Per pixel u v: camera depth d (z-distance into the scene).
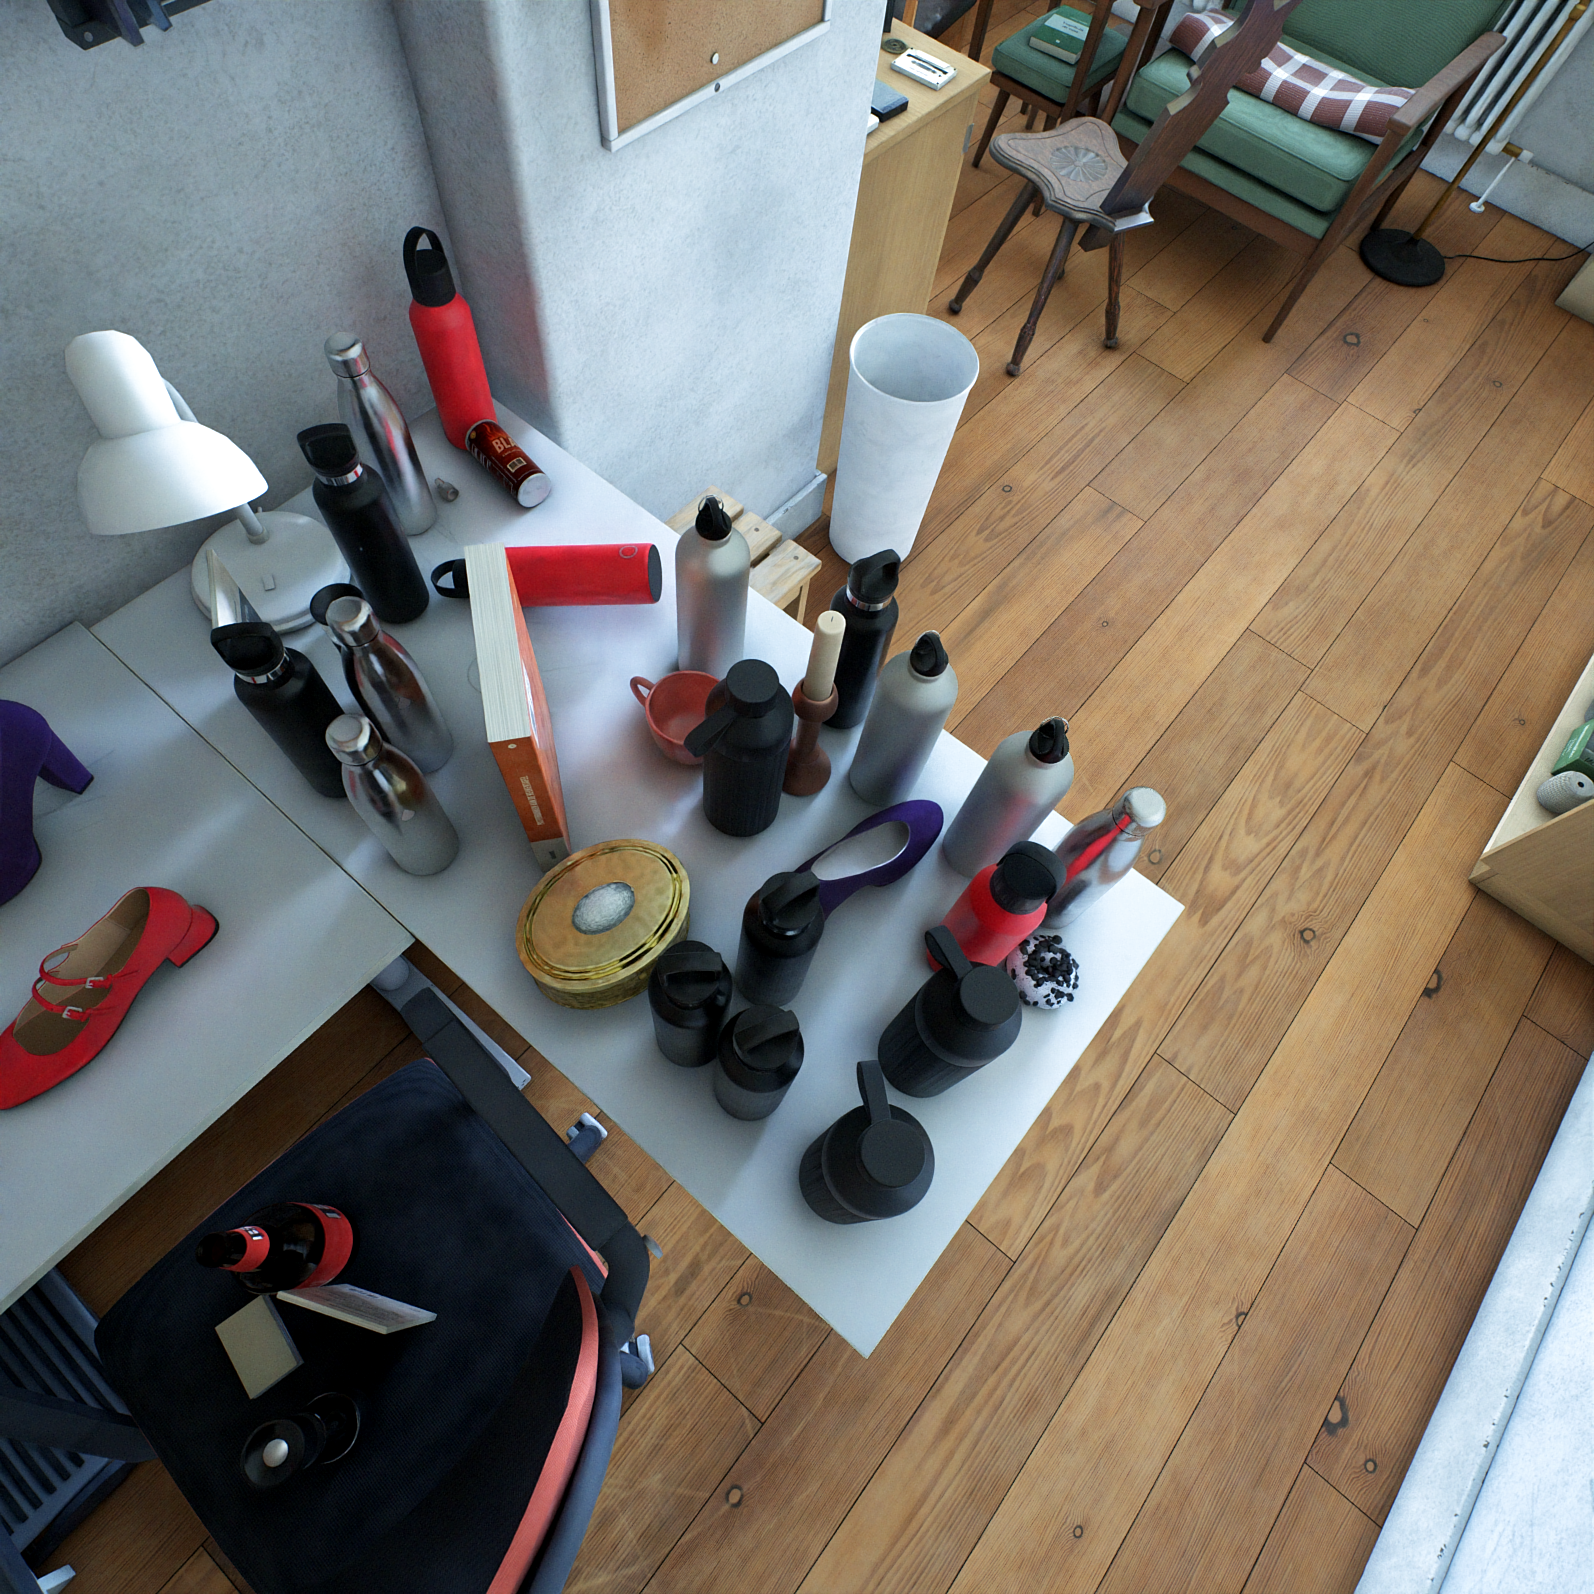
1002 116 3.012
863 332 1.808
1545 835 1.771
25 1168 0.875
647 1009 0.983
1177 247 2.796
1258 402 2.537
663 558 1.234
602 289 1.237
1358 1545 1.457
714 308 1.447
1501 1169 1.719
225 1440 0.982
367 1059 1.642
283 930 0.988
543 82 0.981
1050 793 0.884
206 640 1.127
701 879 1.049
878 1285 0.891
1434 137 2.593
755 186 1.341
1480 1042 1.819
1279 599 2.250
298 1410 0.998
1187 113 1.906
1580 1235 1.554
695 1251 1.556
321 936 0.988
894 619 0.968
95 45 0.738
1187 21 2.388
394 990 1.637
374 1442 0.990
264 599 1.121
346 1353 1.024
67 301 0.914
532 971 0.899
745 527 1.569
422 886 1.020
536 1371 0.792
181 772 1.053
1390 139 2.166
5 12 0.753
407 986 1.641
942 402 1.734
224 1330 1.006
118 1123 0.897
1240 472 2.420
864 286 1.854
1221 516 2.349
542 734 0.916
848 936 1.034
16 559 1.033
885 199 1.714
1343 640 2.213
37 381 0.938
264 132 0.954
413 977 1.649
